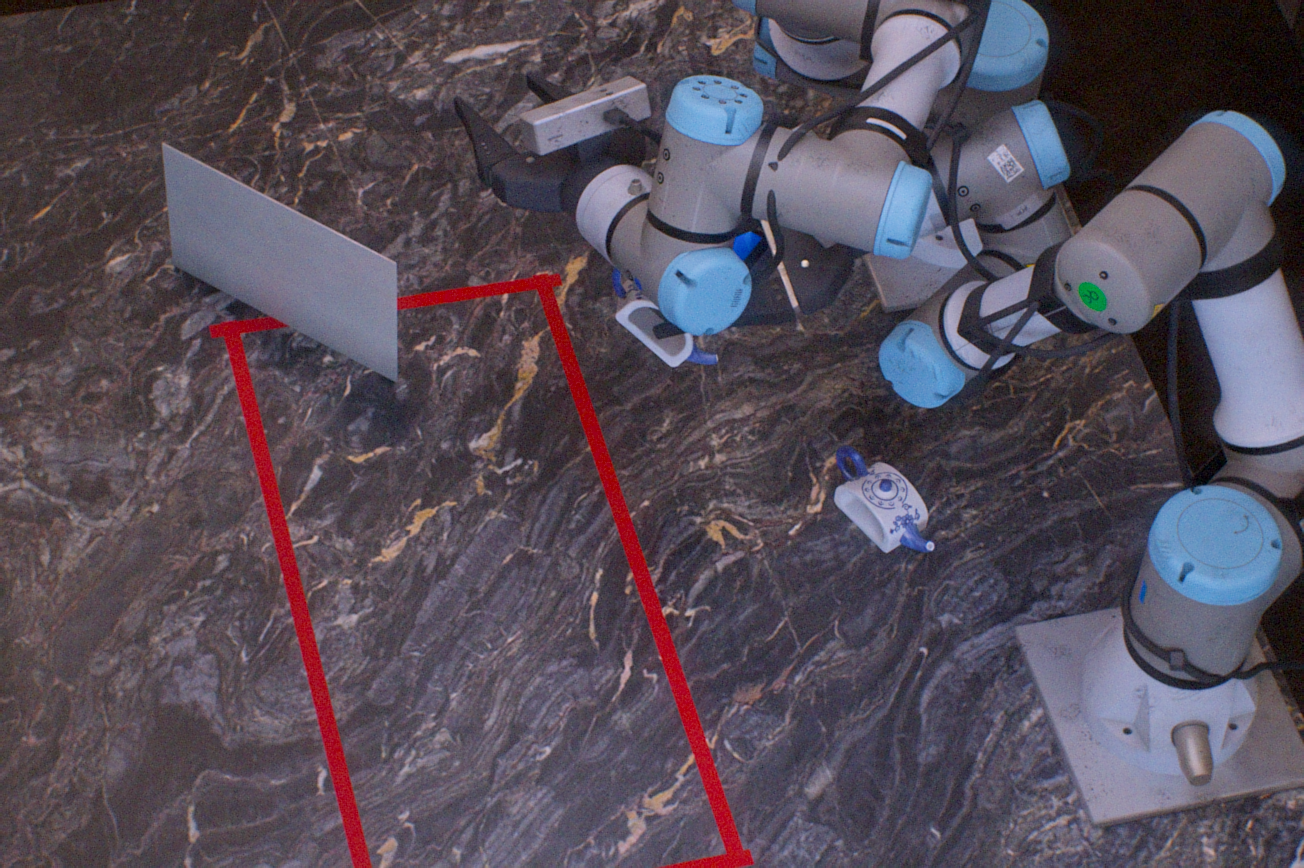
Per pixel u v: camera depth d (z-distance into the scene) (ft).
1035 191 8.325
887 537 8.655
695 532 8.705
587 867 8.100
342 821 8.128
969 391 9.041
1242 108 13.508
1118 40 13.684
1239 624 7.973
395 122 9.468
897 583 8.654
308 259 8.739
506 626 8.493
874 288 9.230
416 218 9.265
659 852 8.138
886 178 7.634
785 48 8.812
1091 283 7.649
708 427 8.909
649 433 8.884
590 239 8.058
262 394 8.872
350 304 8.781
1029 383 9.071
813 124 7.699
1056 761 8.369
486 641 8.463
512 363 8.990
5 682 8.295
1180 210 7.692
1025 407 9.022
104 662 8.348
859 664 8.499
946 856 8.186
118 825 8.080
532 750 8.283
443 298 9.104
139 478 8.685
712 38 9.743
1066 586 8.685
